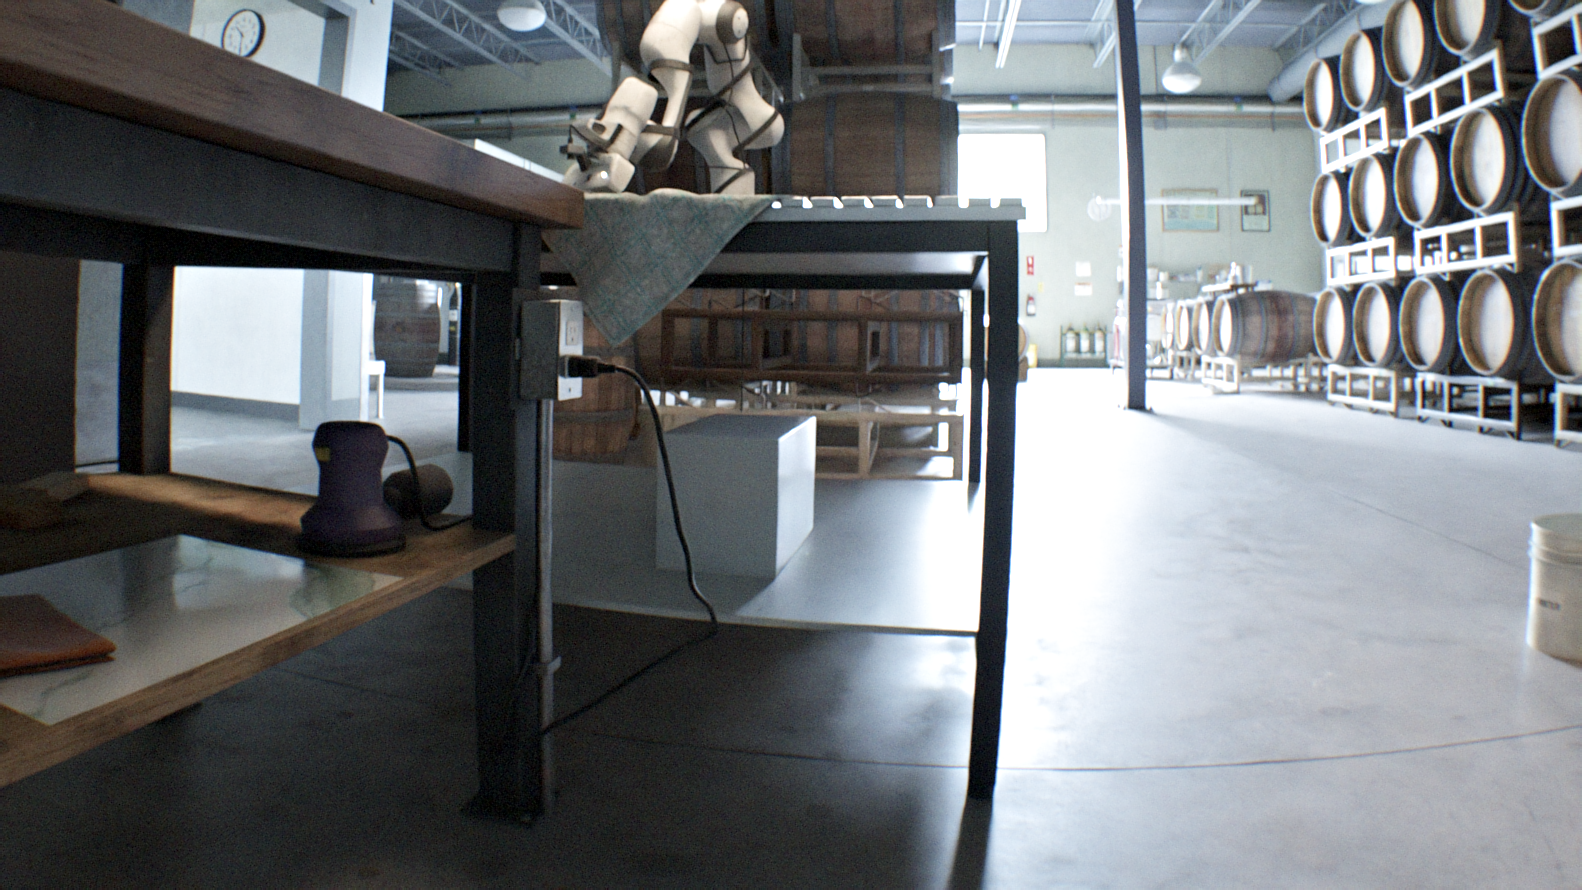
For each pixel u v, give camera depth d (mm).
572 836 975
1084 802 1041
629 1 4910
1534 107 3657
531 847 941
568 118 15361
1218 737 1187
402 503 993
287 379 4881
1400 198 5141
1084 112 13800
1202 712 1286
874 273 2342
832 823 1026
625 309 1209
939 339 4437
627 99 1866
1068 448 4579
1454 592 1703
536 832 977
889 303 4478
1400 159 5124
